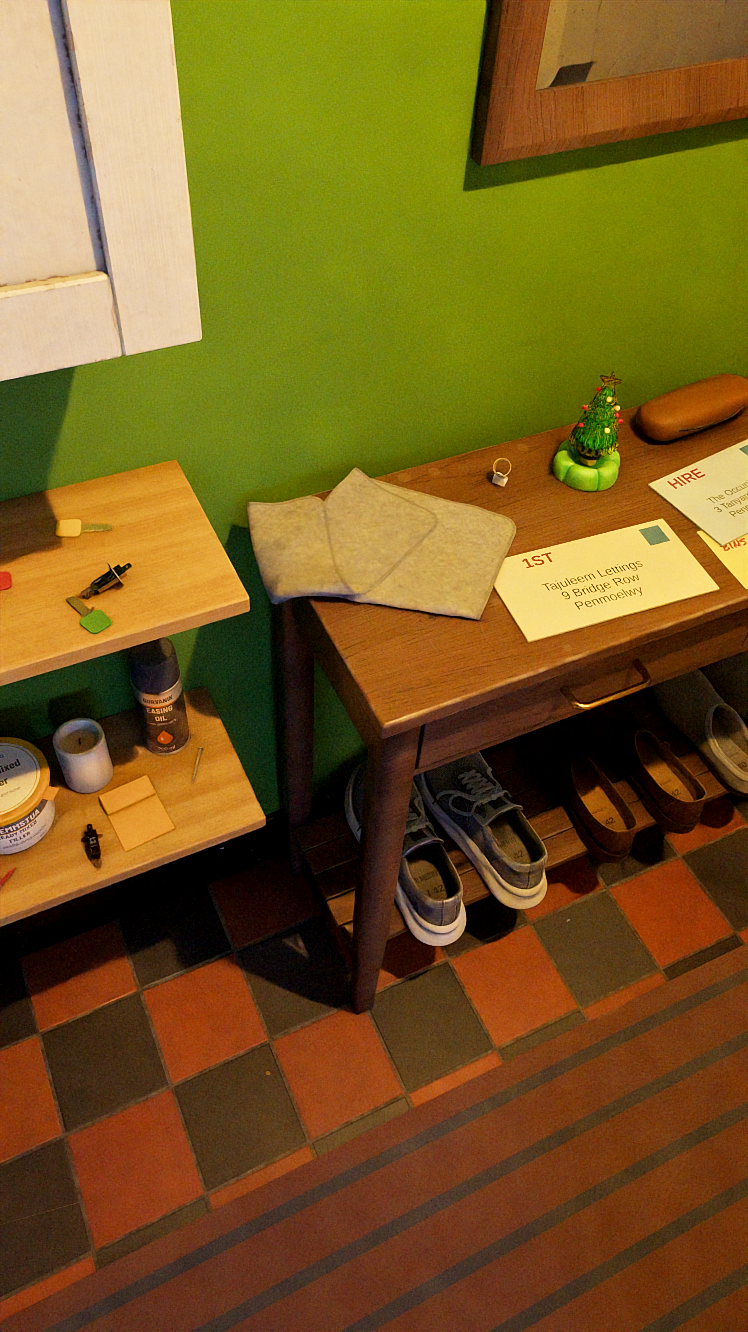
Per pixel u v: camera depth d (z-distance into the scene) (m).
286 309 0.931
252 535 1.036
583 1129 1.441
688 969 1.606
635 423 1.195
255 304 0.913
